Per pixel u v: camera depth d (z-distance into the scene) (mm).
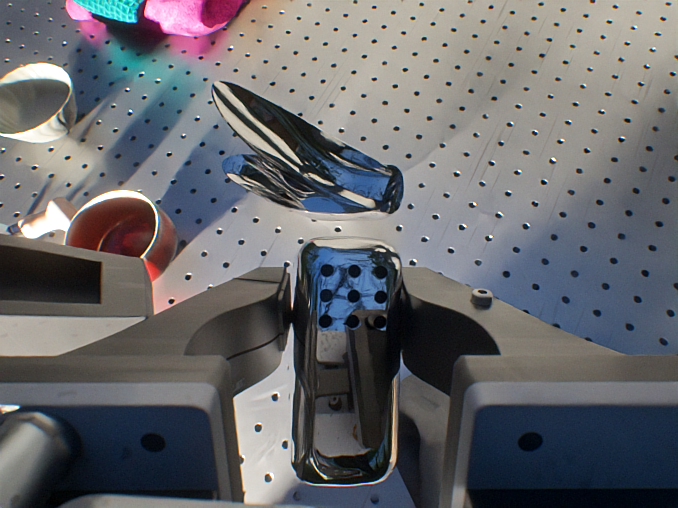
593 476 52
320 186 346
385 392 101
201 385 52
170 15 485
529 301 354
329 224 397
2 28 549
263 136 318
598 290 353
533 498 52
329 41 493
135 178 437
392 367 102
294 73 477
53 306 80
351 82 465
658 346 332
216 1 512
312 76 473
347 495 308
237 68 487
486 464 52
